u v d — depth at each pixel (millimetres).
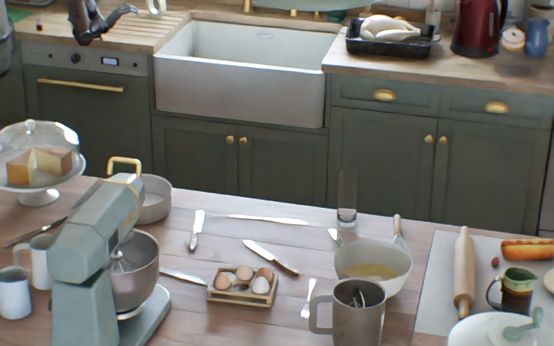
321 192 4268
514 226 4125
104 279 2122
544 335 2068
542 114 3881
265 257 2640
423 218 4203
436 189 4128
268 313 2411
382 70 3927
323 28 4433
